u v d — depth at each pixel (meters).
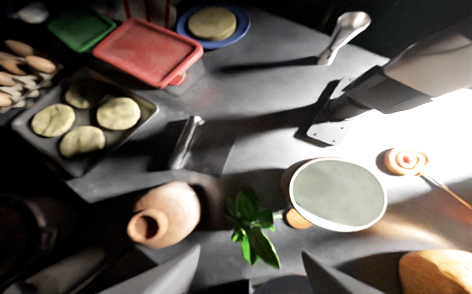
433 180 0.246
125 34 0.282
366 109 0.216
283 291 0.180
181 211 0.207
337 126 0.271
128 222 0.201
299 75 0.311
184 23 0.350
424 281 0.184
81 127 0.318
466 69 0.105
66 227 0.953
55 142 0.328
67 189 1.248
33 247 0.809
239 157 0.286
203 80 0.329
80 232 1.066
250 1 1.491
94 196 0.295
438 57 0.109
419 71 0.123
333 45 0.263
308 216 0.186
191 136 0.288
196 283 0.248
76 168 0.303
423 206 0.242
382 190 0.175
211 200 0.274
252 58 0.330
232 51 0.338
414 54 0.119
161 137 0.309
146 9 0.330
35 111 0.343
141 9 0.328
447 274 0.177
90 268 0.975
